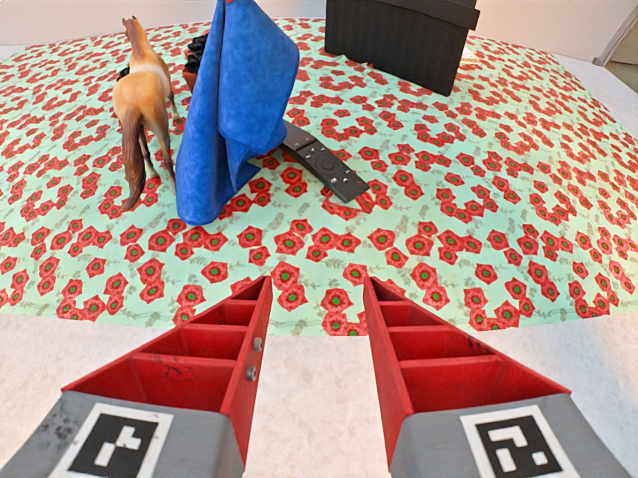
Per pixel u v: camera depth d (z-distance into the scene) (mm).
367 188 356
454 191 375
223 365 74
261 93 257
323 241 326
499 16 681
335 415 235
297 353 262
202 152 277
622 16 647
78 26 662
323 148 376
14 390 220
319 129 431
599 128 510
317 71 530
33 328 254
